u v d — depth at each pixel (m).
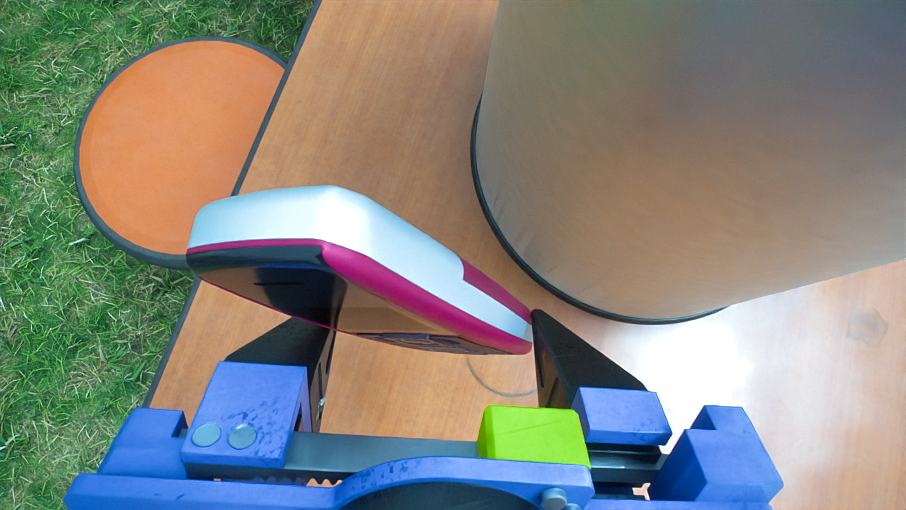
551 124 0.218
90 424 1.026
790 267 0.206
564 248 0.298
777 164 0.145
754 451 0.130
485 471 0.111
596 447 0.142
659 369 0.368
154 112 0.690
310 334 0.171
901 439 0.365
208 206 0.128
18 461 1.004
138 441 0.128
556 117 0.211
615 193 0.213
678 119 0.155
